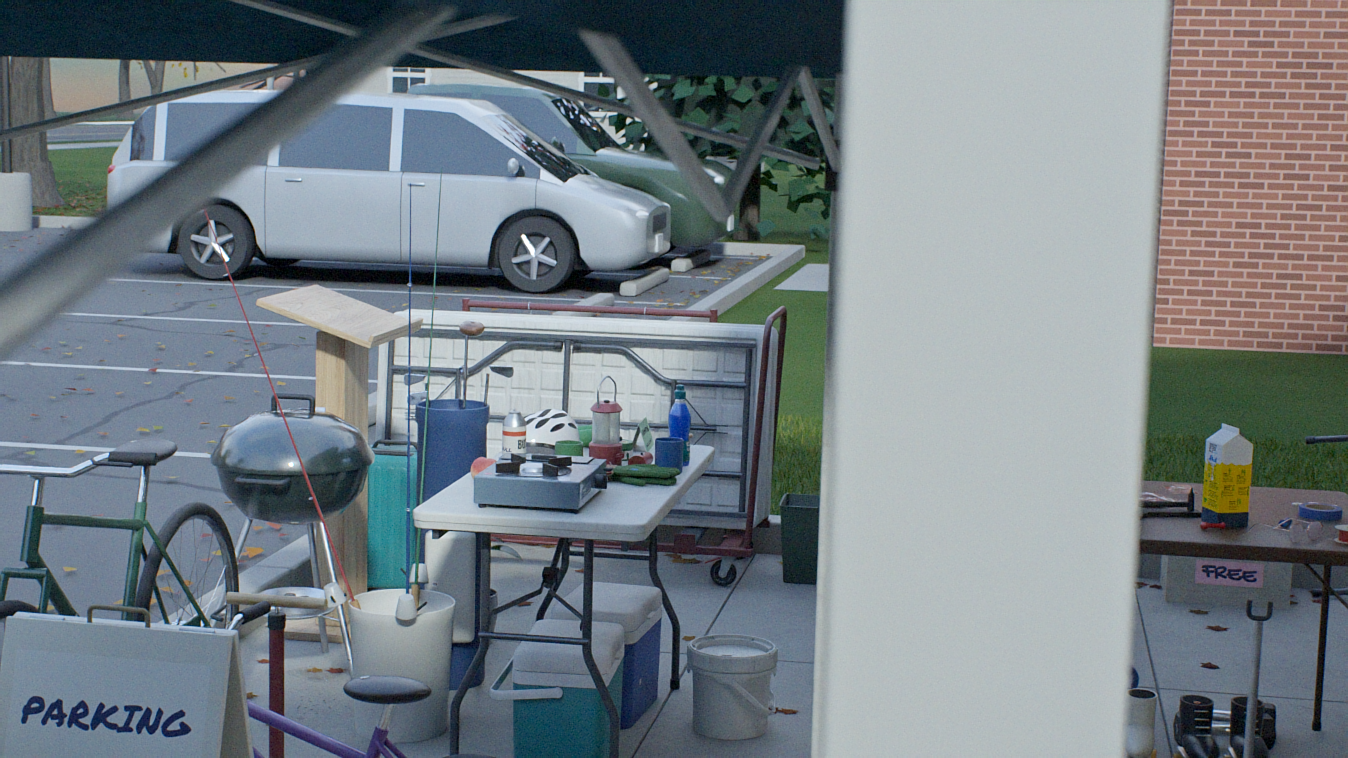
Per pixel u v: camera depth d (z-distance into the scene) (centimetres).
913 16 71.5
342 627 610.2
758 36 133.9
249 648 663.4
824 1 173.0
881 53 71.8
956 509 73.6
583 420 785.1
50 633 394.1
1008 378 72.6
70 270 45.8
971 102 71.5
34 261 45.5
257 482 591.6
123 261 48.5
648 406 784.3
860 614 74.7
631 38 90.5
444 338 797.1
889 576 74.3
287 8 247.5
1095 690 73.6
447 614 573.0
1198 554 525.1
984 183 71.8
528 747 545.2
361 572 696.8
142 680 389.0
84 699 390.9
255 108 58.1
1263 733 584.5
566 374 785.2
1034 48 70.9
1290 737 599.3
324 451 600.8
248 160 55.6
